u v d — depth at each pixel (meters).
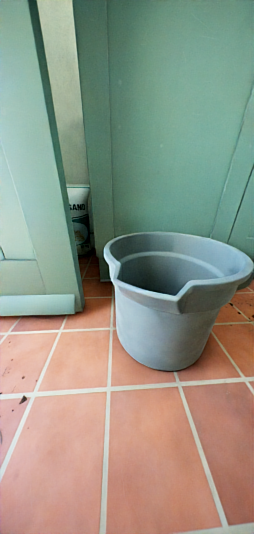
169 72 0.347
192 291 0.190
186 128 0.397
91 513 0.181
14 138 0.274
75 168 0.872
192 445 0.231
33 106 0.256
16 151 0.283
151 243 0.458
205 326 0.272
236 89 0.368
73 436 0.239
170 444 0.232
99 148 0.398
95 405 0.274
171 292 0.510
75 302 0.451
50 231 0.356
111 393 0.291
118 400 0.281
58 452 0.224
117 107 0.369
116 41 0.321
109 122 0.375
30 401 0.278
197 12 0.310
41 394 0.288
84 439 0.236
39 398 0.283
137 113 0.377
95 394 0.289
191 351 0.298
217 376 0.321
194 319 0.249
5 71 0.236
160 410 0.269
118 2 0.298
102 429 0.246
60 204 0.329
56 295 0.443
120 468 0.211
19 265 0.394
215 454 0.223
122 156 0.416
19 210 0.339
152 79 0.351
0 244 0.374
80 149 0.833
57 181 0.309
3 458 0.218
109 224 0.493
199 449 0.228
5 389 0.295
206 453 0.224
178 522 0.177
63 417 0.259
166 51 0.332
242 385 0.306
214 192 0.475
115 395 0.288
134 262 0.452
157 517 0.179
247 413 0.266
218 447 0.230
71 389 0.296
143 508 0.184
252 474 0.208
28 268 0.399
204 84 0.360
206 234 0.540
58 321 0.455
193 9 0.308
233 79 0.359
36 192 0.316
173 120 0.387
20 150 0.282
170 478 0.204
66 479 0.202
